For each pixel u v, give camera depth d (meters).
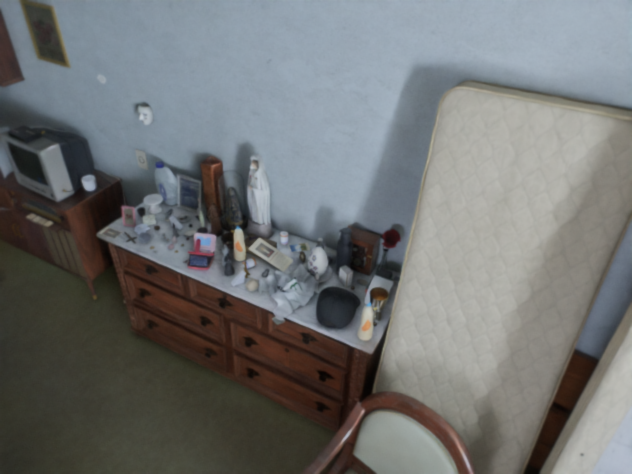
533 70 1.695
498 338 1.949
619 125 1.512
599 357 2.198
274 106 2.287
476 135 1.706
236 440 2.583
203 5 2.171
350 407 2.417
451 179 1.806
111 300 3.333
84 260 3.076
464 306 1.966
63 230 2.962
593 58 1.593
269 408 2.740
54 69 2.880
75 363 2.920
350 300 2.133
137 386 2.814
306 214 2.564
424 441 1.740
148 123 2.707
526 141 1.640
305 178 2.435
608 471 1.568
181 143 2.715
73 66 2.788
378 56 1.925
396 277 2.400
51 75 2.922
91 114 2.944
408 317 2.079
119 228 2.642
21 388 2.772
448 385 2.096
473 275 1.907
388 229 2.365
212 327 2.639
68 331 3.107
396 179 2.191
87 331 3.114
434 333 2.055
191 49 2.333
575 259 1.723
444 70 1.836
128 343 3.053
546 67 1.671
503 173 1.717
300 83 2.155
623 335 1.459
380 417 1.848
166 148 2.795
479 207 1.800
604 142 1.541
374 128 2.105
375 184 2.259
